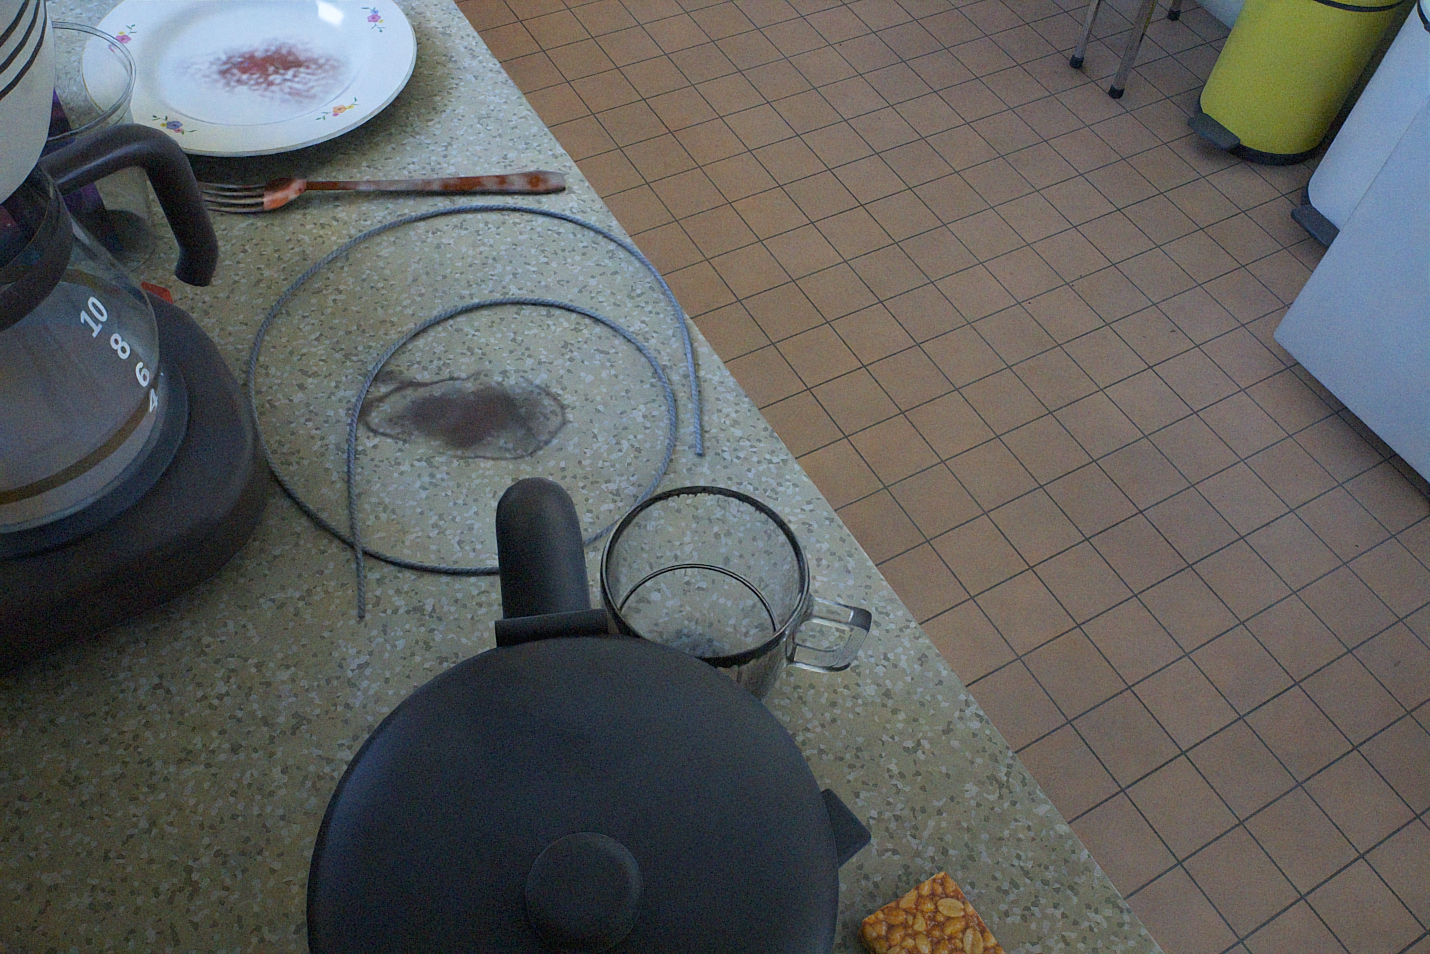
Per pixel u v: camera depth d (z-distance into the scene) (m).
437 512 0.588
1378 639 1.648
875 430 1.795
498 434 0.618
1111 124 2.274
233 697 0.524
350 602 0.555
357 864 0.271
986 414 1.830
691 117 2.190
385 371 0.637
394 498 0.591
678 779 0.285
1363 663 1.624
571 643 0.309
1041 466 1.779
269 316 0.648
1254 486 1.788
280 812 0.496
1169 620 1.640
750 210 2.056
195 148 0.700
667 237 2.002
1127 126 2.274
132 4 0.776
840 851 0.463
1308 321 1.825
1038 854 0.511
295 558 0.567
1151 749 1.525
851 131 2.202
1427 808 1.507
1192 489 1.776
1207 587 1.676
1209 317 1.990
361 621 0.550
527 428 0.621
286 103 0.749
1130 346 1.937
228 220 0.693
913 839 0.510
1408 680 1.614
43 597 0.499
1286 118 2.157
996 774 0.530
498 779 0.282
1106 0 2.519
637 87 2.229
